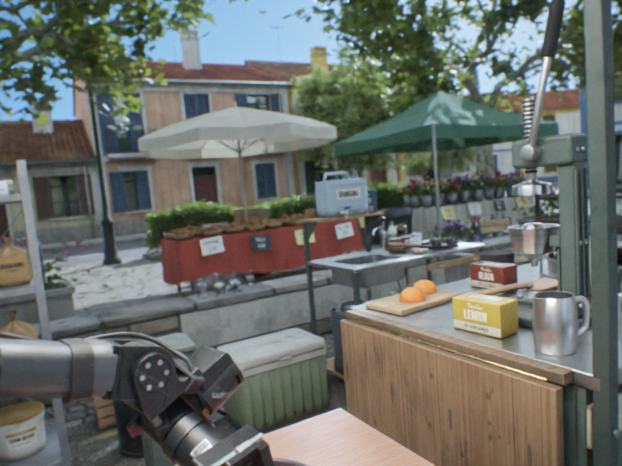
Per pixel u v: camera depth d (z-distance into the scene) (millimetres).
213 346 3828
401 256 3128
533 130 1068
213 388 596
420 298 1369
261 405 2629
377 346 1264
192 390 567
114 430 2813
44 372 468
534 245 1125
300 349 2734
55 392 480
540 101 1047
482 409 987
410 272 4827
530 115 1124
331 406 2893
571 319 923
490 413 971
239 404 2608
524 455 913
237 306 3901
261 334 4035
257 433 582
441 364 1072
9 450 2209
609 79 764
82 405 3212
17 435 2210
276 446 987
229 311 3868
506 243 5547
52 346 482
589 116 783
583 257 1068
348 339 1376
